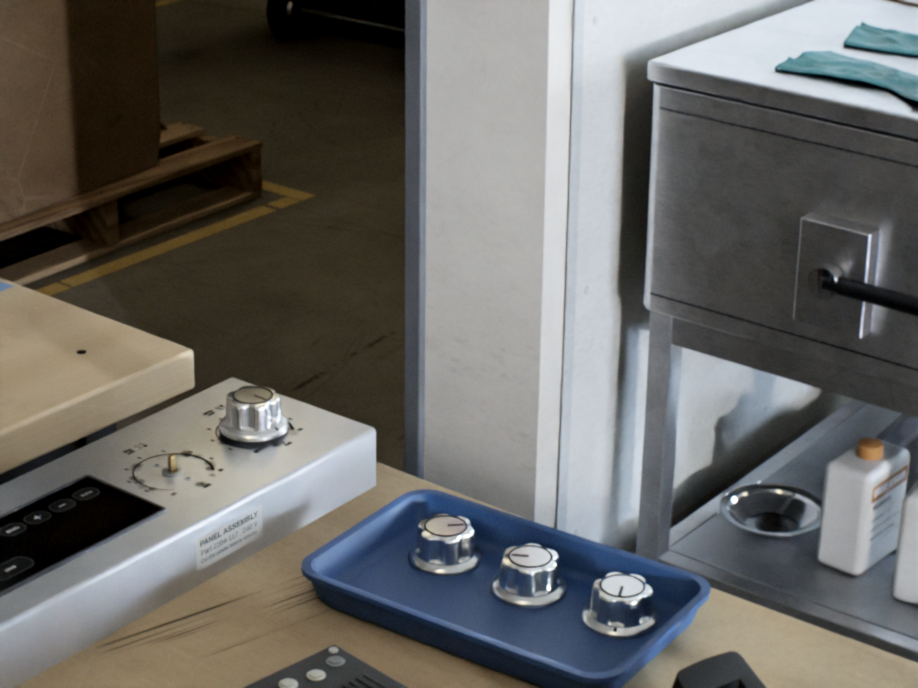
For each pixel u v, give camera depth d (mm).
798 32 2674
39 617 1267
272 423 1496
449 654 1299
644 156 2703
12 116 4194
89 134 4395
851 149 2360
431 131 2642
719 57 2546
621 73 2609
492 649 1263
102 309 4142
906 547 2593
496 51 2529
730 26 2808
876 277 2385
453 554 1389
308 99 5618
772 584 2686
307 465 1459
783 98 2407
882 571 2709
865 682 1250
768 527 2834
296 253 4446
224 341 3976
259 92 5692
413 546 1422
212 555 1393
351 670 1228
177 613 1352
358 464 1507
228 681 1270
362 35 6248
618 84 2609
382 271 4335
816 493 2939
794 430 3299
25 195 4277
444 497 1449
